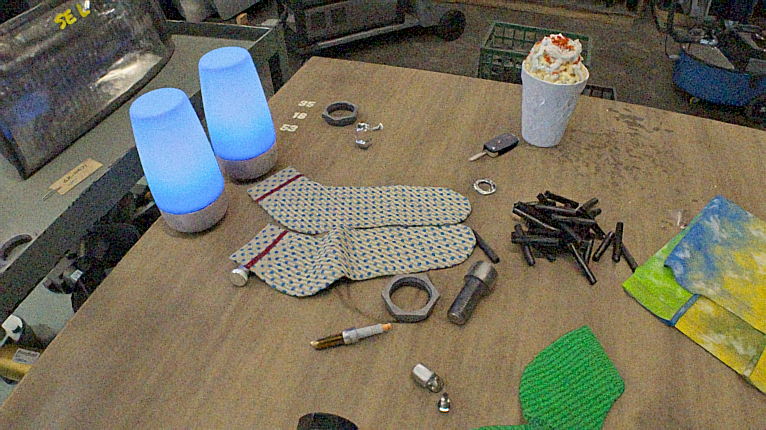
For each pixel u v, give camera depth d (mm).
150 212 978
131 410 405
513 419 396
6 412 395
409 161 659
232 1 2928
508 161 655
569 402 399
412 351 448
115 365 438
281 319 477
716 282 481
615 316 467
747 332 439
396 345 453
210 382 427
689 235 519
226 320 477
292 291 497
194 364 440
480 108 755
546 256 523
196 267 529
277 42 891
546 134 656
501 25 1919
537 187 614
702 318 456
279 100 789
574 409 394
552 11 3098
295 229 566
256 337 462
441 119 734
